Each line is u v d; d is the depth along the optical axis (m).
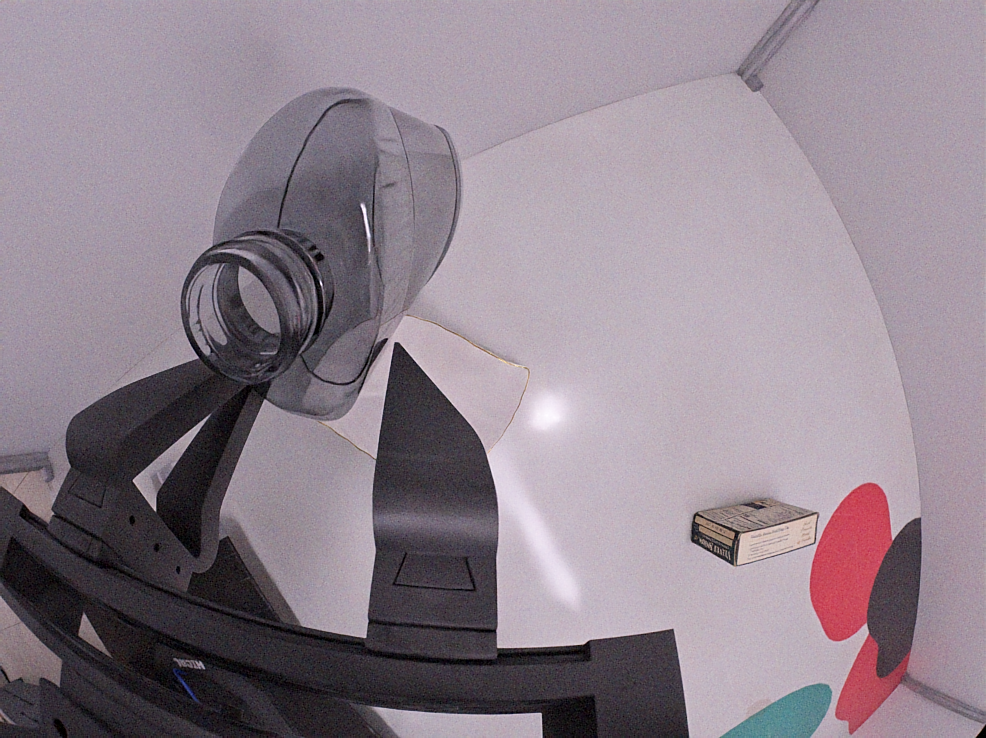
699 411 0.404
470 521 0.063
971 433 0.277
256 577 0.373
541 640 0.379
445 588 0.060
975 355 0.254
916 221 0.299
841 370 0.415
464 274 0.406
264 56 0.171
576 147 0.422
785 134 0.440
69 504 0.051
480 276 0.407
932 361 0.344
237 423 0.108
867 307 0.424
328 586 0.377
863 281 0.427
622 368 0.404
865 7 0.183
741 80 0.445
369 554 0.382
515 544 0.387
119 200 0.187
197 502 0.090
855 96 0.294
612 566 0.388
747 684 0.377
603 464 0.396
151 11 0.093
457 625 0.055
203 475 0.095
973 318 0.246
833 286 0.423
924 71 0.165
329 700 0.320
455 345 0.370
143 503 0.065
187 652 0.057
